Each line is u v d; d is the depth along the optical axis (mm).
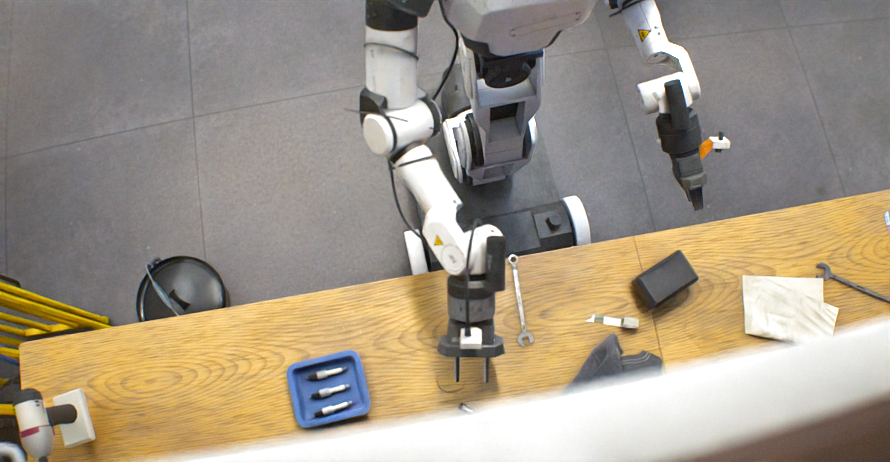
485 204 2290
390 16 1144
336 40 2614
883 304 1451
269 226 2443
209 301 2246
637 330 1436
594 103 2561
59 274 2397
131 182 2479
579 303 1449
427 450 368
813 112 2567
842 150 2532
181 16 2639
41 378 1400
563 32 2629
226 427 1384
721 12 2662
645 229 2451
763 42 2634
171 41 2613
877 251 1480
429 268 2310
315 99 2556
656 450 368
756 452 304
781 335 1420
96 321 2255
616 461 367
